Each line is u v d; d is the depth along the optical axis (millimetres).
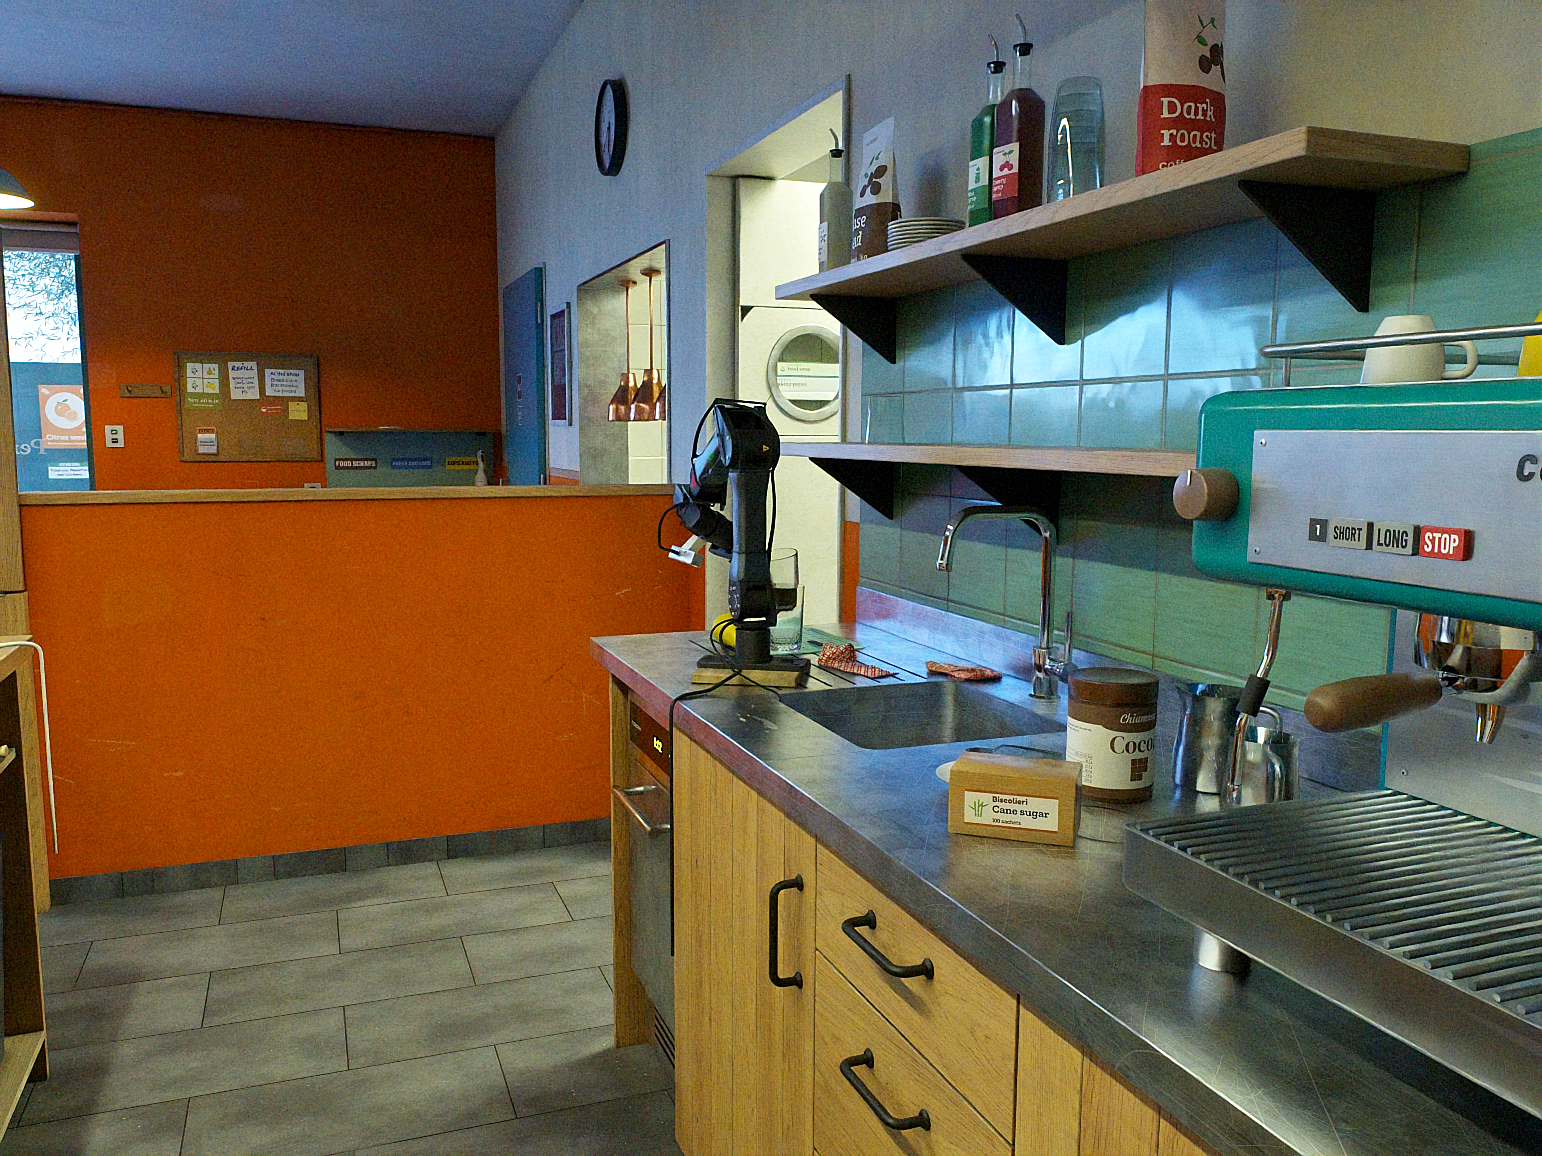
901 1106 1262
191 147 6690
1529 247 1193
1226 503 914
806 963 1495
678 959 2037
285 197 6887
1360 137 1195
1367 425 804
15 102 6377
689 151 3720
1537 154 1181
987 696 1958
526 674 3762
